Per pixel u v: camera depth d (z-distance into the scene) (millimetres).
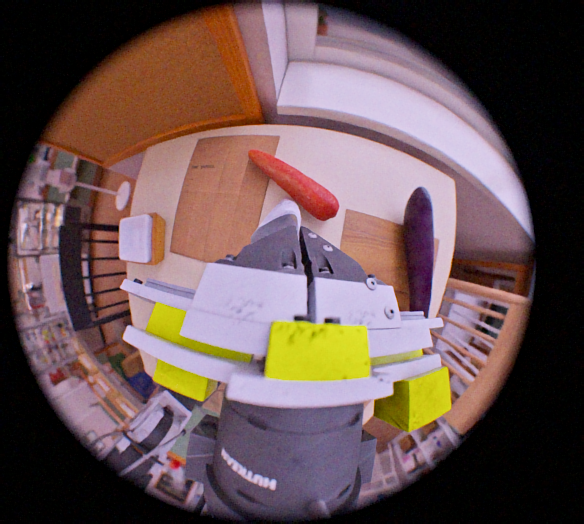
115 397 488
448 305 404
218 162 193
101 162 248
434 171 136
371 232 171
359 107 126
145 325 266
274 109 169
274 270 57
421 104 96
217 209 200
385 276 172
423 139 112
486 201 120
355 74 112
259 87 125
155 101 118
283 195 187
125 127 153
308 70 126
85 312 241
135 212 238
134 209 238
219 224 202
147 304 255
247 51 68
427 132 107
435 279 157
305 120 183
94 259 280
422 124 107
